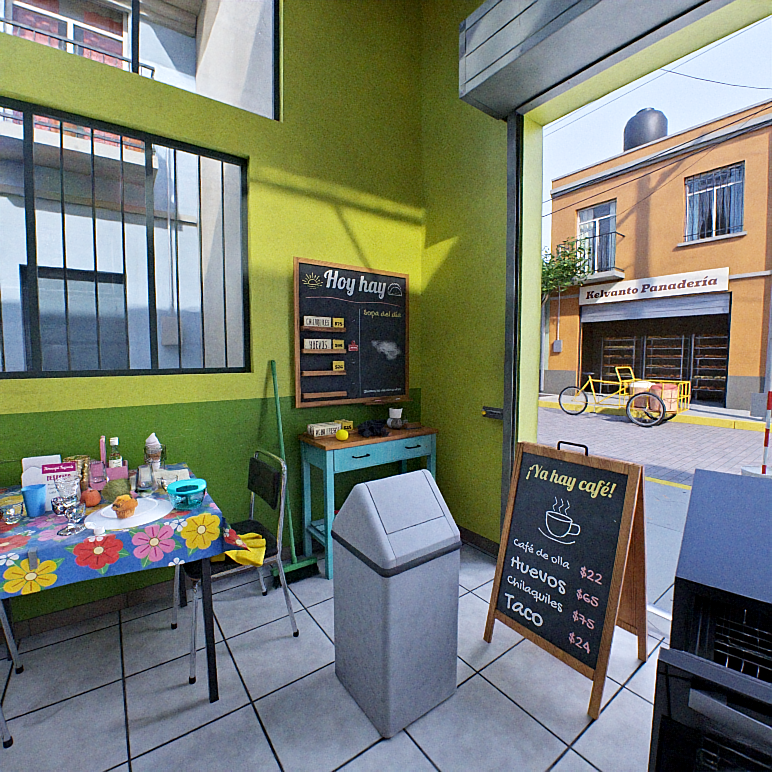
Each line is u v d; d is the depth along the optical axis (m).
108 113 1.768
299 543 2.492
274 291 2.304
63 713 1.323
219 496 2.187
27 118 1.637
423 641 1.315
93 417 1.817
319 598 2.046
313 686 1.480
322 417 2.543
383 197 2.719
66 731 1.255
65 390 1.748
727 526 0.896
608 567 1.387
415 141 2.856
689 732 0.631
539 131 2.277
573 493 1.540
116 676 1.501
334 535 1.454
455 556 1.382
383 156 2.698
